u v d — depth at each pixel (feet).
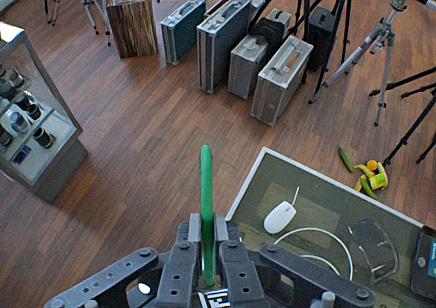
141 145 5.496
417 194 5.319
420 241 1.799
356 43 7.530
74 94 6.038
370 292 0.305
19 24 7.443
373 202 1.953
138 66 6.518
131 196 4.989
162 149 5.480
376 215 1.913
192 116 5.887
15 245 4.333
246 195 1.940
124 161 5.310
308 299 0.346
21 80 3.240
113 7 5.301
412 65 7.355
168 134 5.649
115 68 6.464
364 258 1.760
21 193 4.825
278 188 1.977
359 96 6.492
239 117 5.941
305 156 5.590
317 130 5.911
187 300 0.288
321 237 1.823
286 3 8.240
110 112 5.836
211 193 0.553
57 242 4.465
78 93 6.056
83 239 4.543
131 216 4.815
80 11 7.672
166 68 6.516
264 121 5.862
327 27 5.560
